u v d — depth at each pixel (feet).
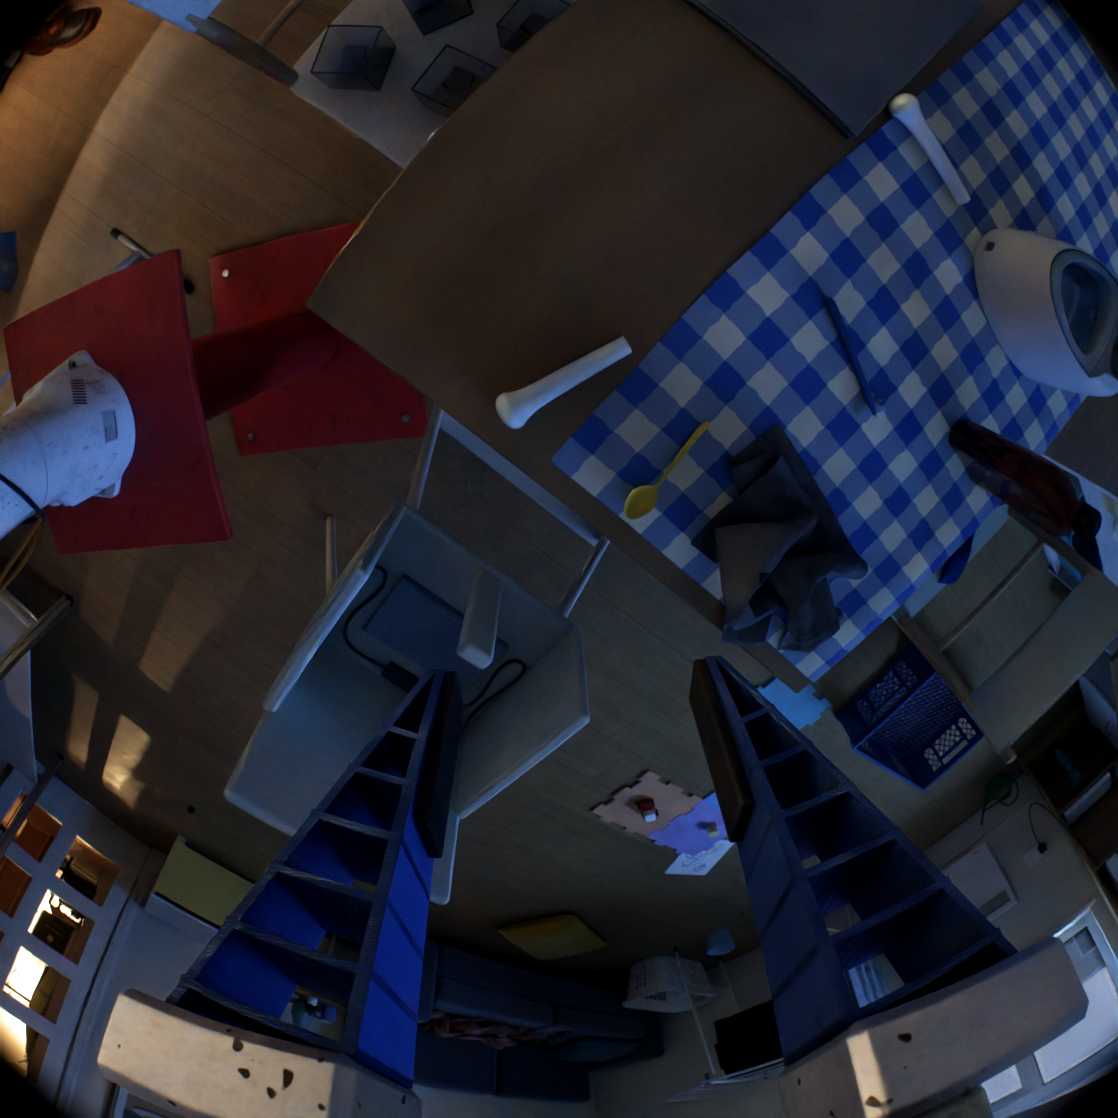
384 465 4.237
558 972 9.147
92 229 2.989
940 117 1.151
